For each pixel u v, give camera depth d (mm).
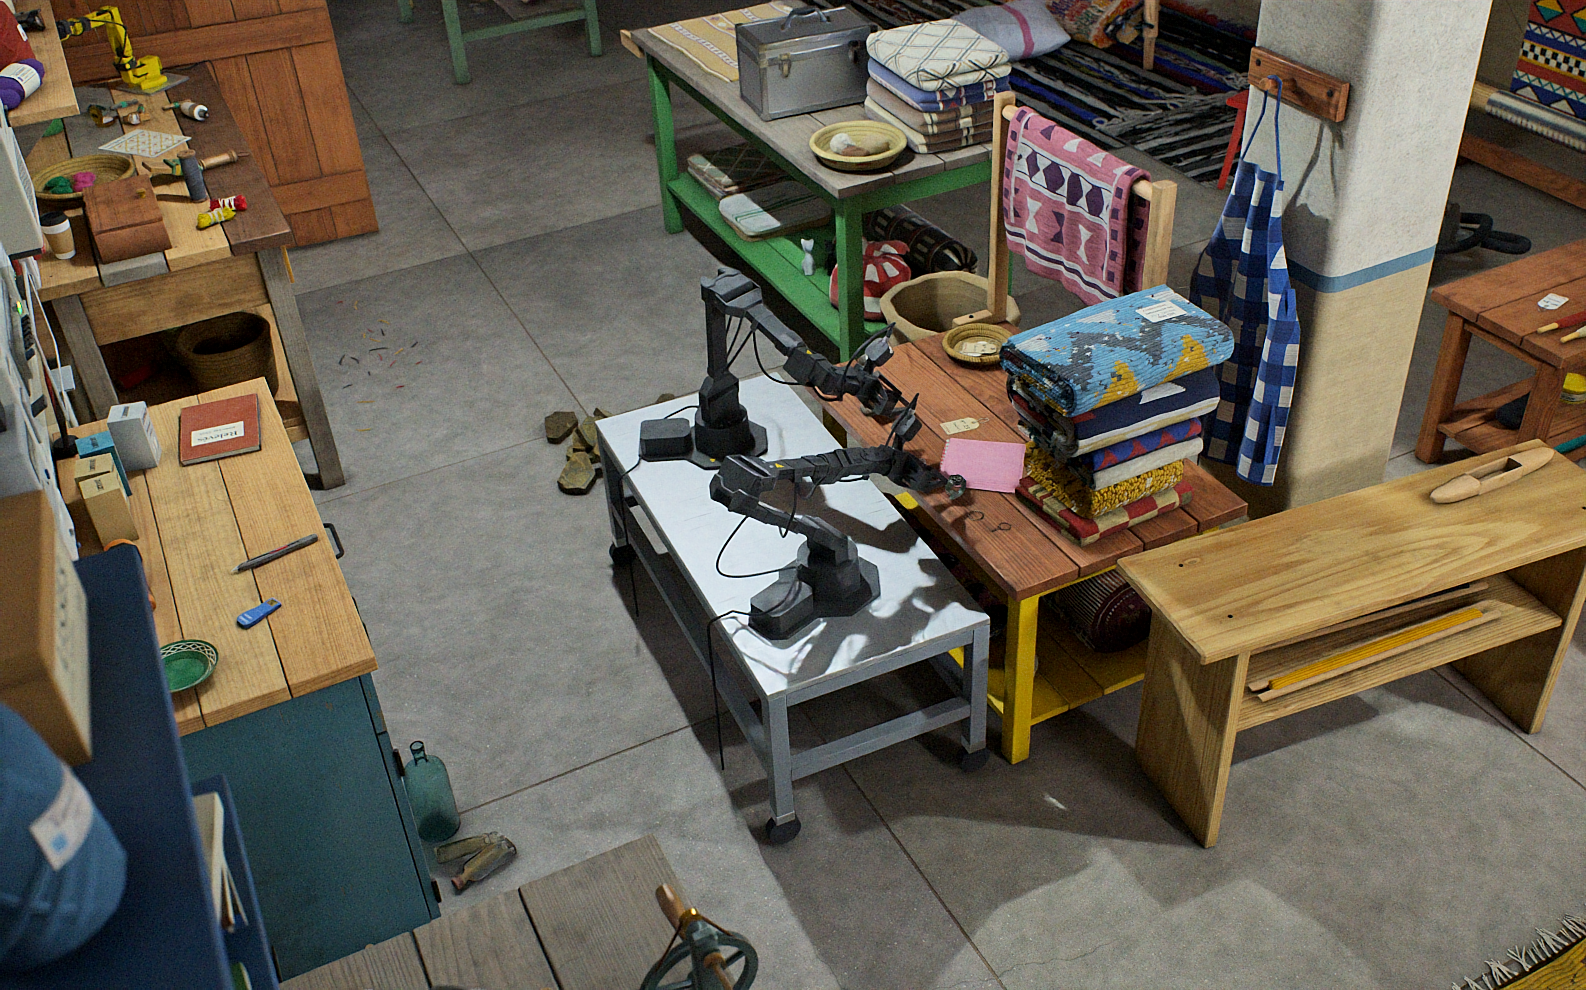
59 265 3558
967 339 3556
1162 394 2758
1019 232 3391
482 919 1914
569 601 3659
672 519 3198
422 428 4342
